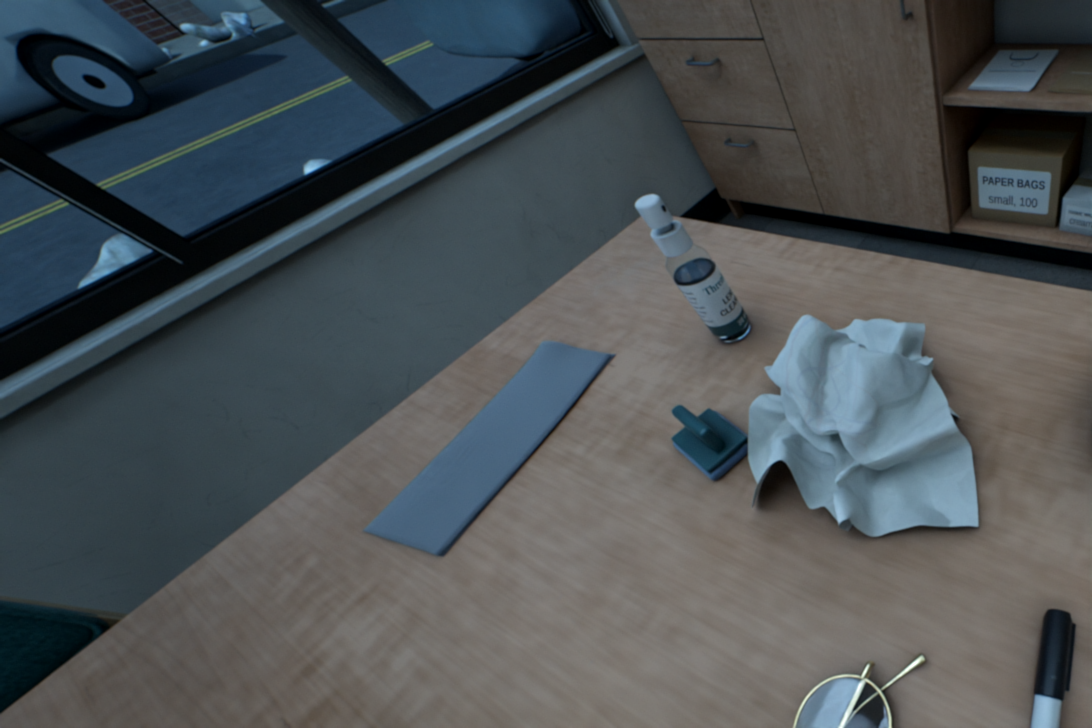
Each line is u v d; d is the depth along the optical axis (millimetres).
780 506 237
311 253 1048
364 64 2046
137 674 234
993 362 271
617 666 204
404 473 286
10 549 859
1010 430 244
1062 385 255
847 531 225
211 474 1027
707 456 248
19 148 782
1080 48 1230
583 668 205
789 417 229
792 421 229
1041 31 1263
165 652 238
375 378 1201
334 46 1966
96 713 225
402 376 1245
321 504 281
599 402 297
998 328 286
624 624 214
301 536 269
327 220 1041
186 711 219
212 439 1013
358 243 1104
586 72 1366
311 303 1071
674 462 262
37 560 885
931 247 1628
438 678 212
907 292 316
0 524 844
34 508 866
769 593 213
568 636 214
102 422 897
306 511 279
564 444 281
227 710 217
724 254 371
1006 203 1410
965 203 1504
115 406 903
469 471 277
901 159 1352
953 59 1173
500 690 205
